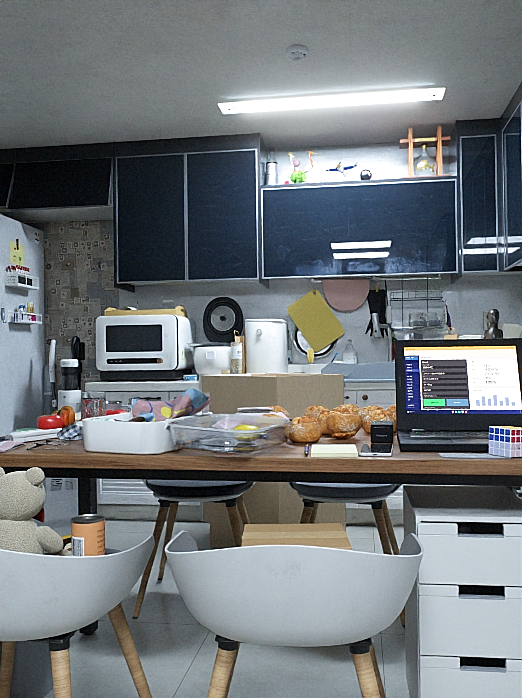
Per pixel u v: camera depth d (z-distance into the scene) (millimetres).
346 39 2879
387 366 3749
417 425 1791
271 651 2152
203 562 1152
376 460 1440
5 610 1182
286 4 2587
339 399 3247
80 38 2839
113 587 1294
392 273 3928
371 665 1246
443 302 4215
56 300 4594
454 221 3880
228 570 1135
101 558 1234
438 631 1469
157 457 1525
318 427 1723
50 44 2889
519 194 3410
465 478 1490
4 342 4058
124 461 1538
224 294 4421
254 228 4051
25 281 4154
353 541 3422
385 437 1692
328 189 3989
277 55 3023
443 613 1468
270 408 1959
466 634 1461
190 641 2236
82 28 2754
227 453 1548
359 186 3962
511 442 1411
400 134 4121
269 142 4241
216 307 4337
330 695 1867
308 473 1550
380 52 3006
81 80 3265
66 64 3086
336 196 3981
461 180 3876
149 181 4151
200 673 2008
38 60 3042
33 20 2684
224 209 4080
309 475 1550
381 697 1531
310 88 3398
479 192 3862
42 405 4530
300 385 3076
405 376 1854
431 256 3897
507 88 3431
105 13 2637
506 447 1419
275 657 2109
